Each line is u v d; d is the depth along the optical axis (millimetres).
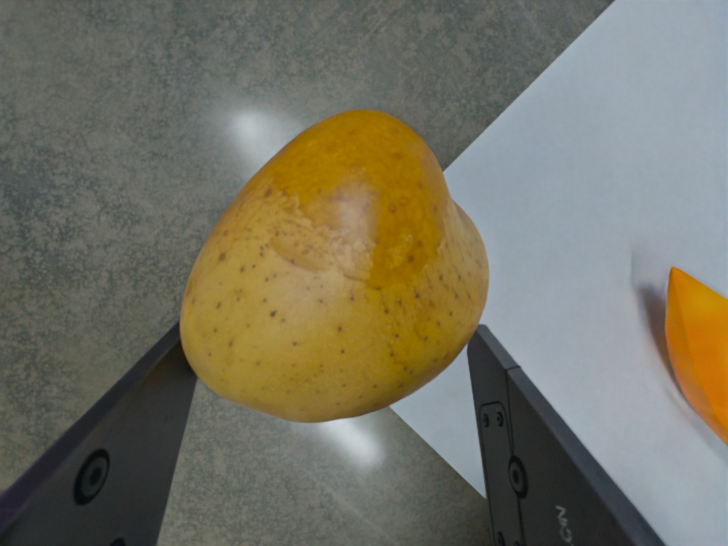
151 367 75
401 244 69
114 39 160
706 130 178
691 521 193
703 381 155
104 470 60
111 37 160
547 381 182
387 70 167
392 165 70
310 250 69
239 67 164
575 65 172
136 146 164
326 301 68
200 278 77
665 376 186
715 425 165
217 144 166
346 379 73
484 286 89
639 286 182
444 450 182
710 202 180
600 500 52
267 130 166
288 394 74
